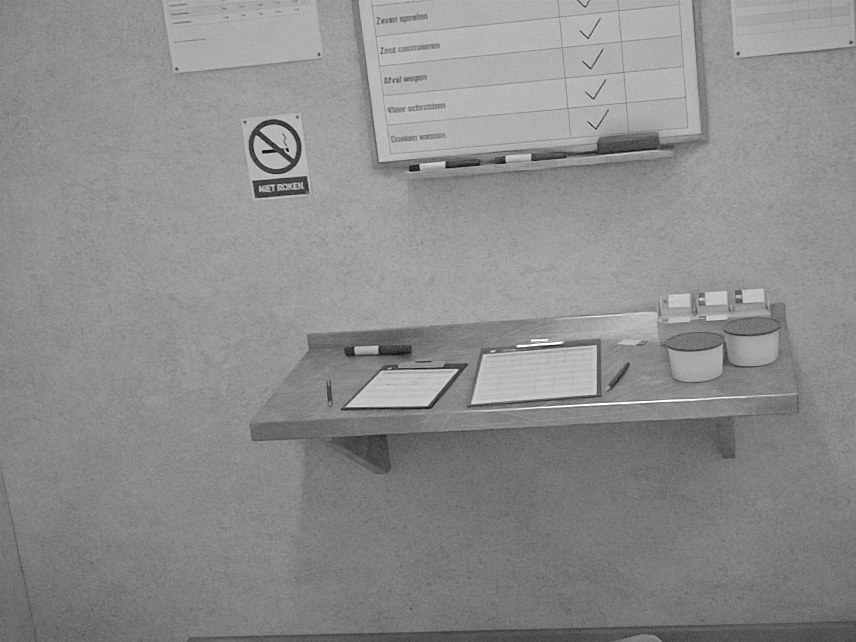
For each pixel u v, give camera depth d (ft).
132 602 10.594
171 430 10.152
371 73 9.169
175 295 9.863
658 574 9.840
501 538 9.960
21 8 9.481
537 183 9.232
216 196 9.617
